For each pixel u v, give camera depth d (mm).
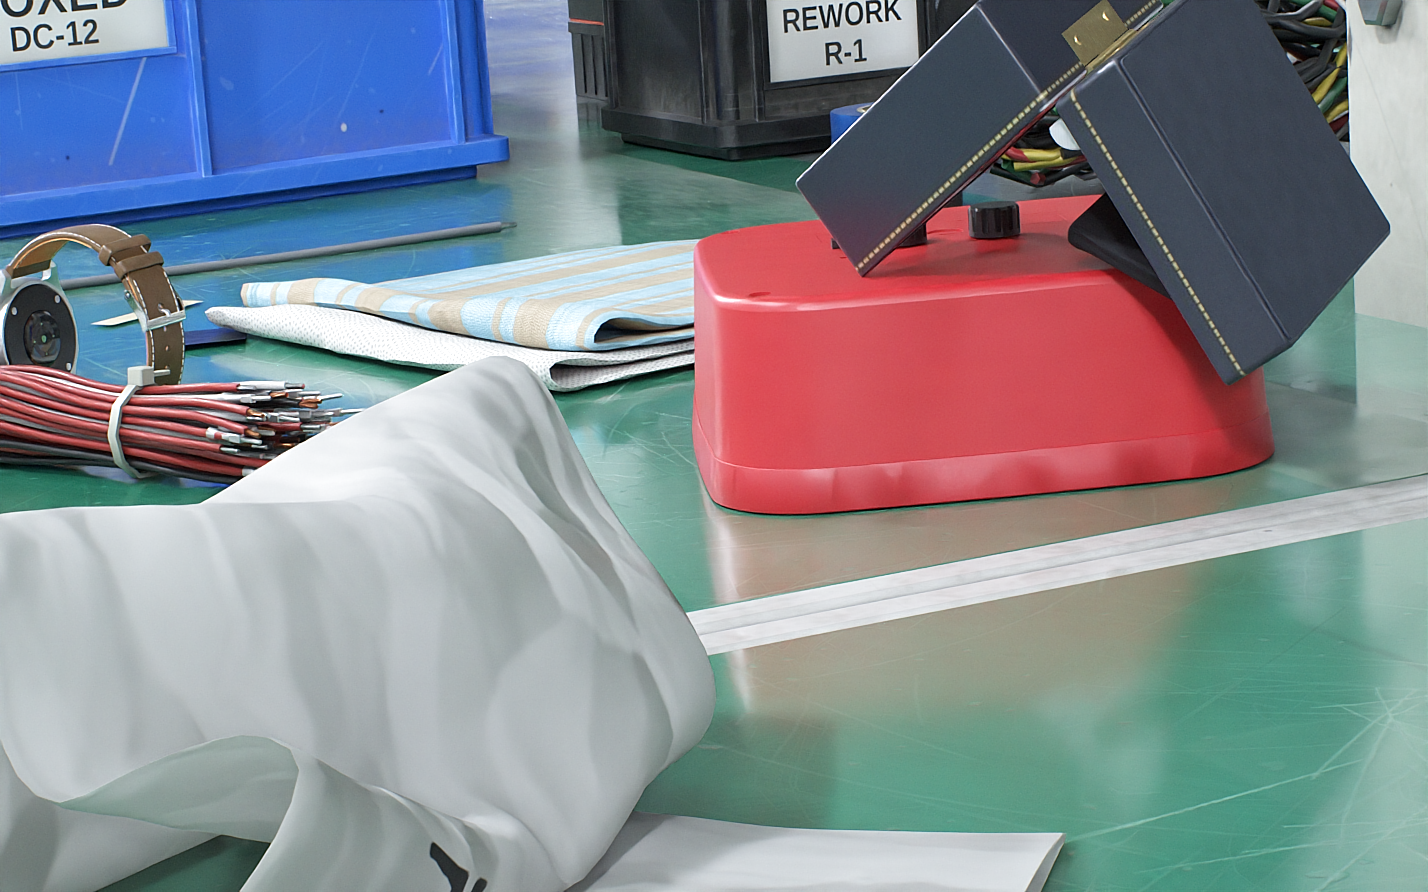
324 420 671
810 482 595
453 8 1179
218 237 1083
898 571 548
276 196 1169
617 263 875
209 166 1146
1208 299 568
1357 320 749
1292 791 416
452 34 1180
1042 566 546
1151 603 513
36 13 1118
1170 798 417
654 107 1235
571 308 758
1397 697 453
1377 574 520
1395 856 389
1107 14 596
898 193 596
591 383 740
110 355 851
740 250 658
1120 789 422
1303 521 558
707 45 1179
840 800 427
